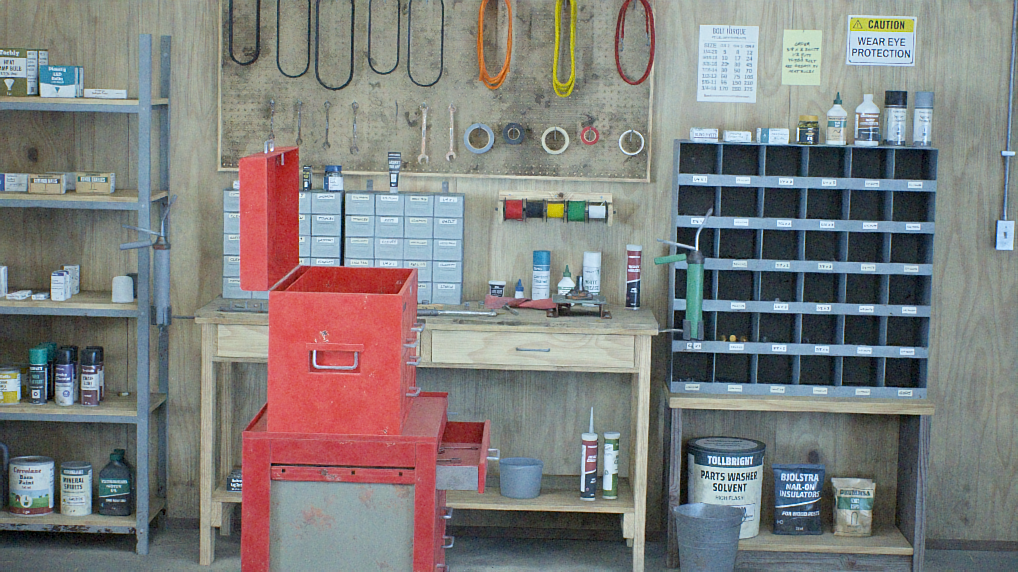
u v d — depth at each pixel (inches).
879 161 297.76
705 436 302.74
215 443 303.60
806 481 293.71
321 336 194.18
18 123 298.60
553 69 292.92
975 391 301.59
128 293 287.01
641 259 299.90
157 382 302.67
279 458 195.13
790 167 297.99
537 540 303.45
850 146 285.92
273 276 205.84
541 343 278.80
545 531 304.61
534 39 295.47
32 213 300.05
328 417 195.04
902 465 298.78
